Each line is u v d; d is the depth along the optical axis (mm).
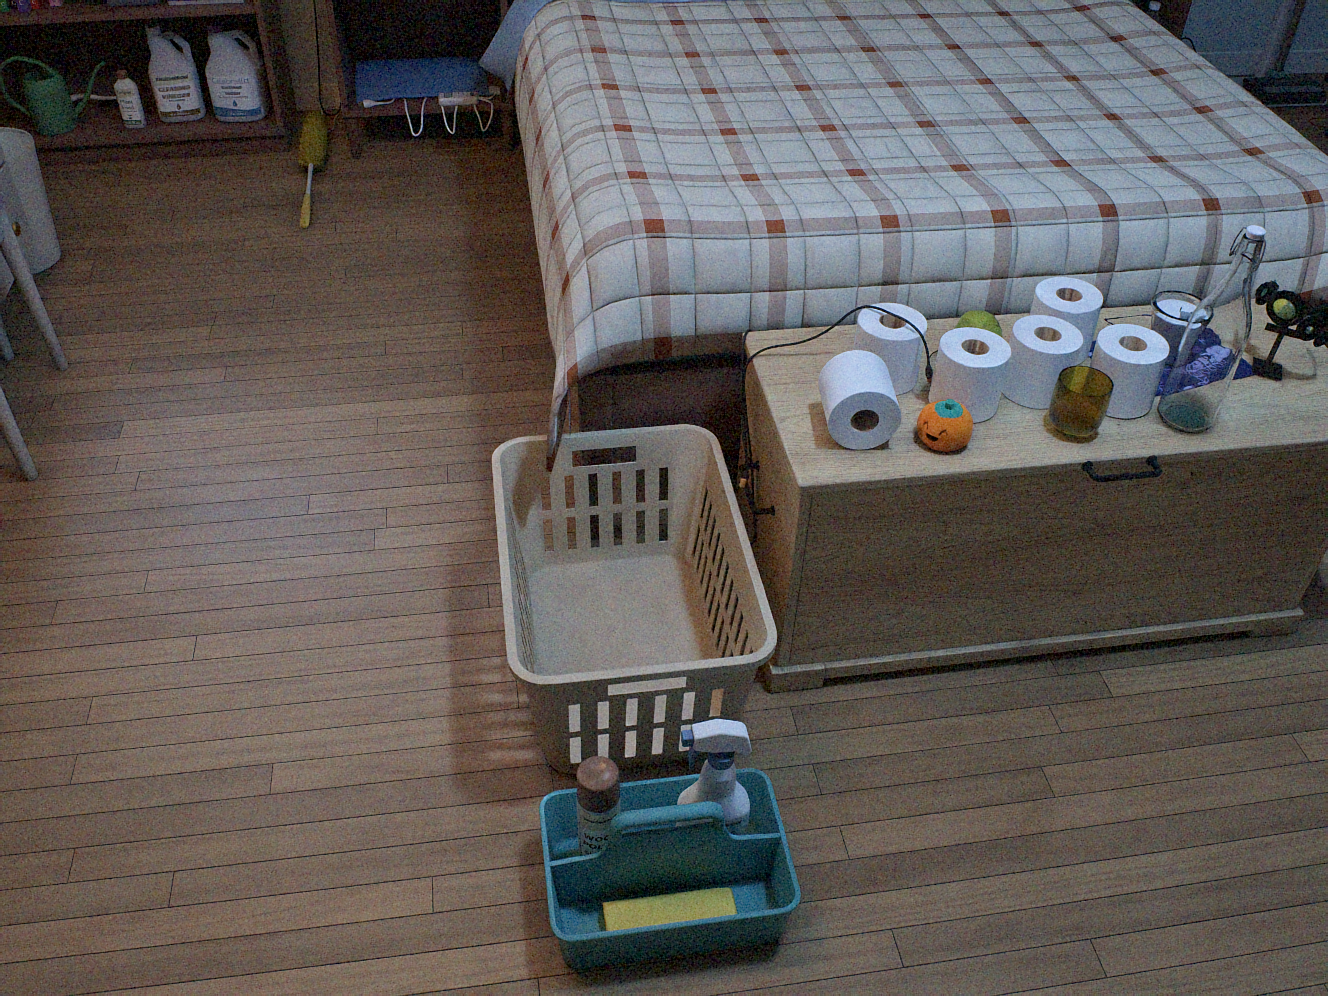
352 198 3185
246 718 1879
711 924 1527
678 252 1869
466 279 2885
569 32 2505
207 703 1900
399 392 2536
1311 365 1879
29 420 2437
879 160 2111
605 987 1563
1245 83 3862
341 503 2267
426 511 2255
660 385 2010
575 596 2092
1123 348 1719
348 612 2056
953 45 2546
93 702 1895
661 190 1964
